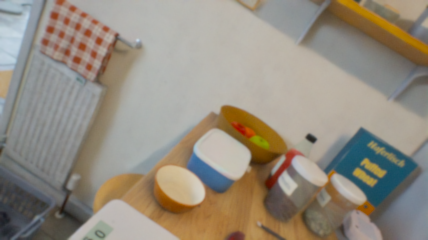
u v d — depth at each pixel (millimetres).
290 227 672
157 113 1160
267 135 1015
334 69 961
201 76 1074
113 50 1129
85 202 1381
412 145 969
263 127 1030
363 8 721
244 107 1068
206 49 1042
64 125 1193
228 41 1016
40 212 1330
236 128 867
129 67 1133
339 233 776
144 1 1047
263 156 820
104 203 779
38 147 1264
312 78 985
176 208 480
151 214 475
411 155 978
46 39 1082
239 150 742
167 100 1134
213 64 1051
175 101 1127
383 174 875
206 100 1096
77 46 1051
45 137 1234
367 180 893
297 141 1057
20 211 1283
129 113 1190
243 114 1029
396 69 918
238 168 649
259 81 1029
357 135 901
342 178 715
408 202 855
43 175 1296
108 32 1018
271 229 623
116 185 861
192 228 498
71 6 1027
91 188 1348
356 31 915
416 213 802
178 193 547
